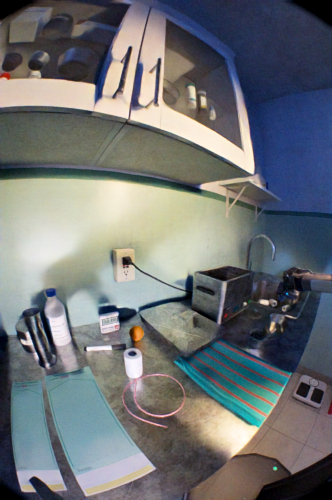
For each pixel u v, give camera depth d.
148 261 0.704
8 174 0.347
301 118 0.824
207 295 0.635
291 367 0.323
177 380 0.346
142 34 0.190
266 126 1.139
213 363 0.396
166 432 0.201
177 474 0.106
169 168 0.555
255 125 1.142
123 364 0.400
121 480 0.087
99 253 0.581
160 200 0.692
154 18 0.175
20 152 0.288
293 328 0.513
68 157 0.398
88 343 0.470
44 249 0.465
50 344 0.422
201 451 0.152
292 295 0.607
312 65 0.339
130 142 0.353
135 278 0.680
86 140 0.317
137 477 0.097
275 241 1.296
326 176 0.812
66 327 0.448
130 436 0.187
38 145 0.285
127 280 0.617
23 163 0.359
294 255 1.150
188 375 0.366
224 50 0.370
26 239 0.425
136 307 0.702
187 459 0.137
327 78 0.364
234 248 1.073
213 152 0.394
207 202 0.859
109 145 0.360
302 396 0.691
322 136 0.730
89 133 0.287
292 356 0.366
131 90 0.236
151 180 0.653
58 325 0.420
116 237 0.609
